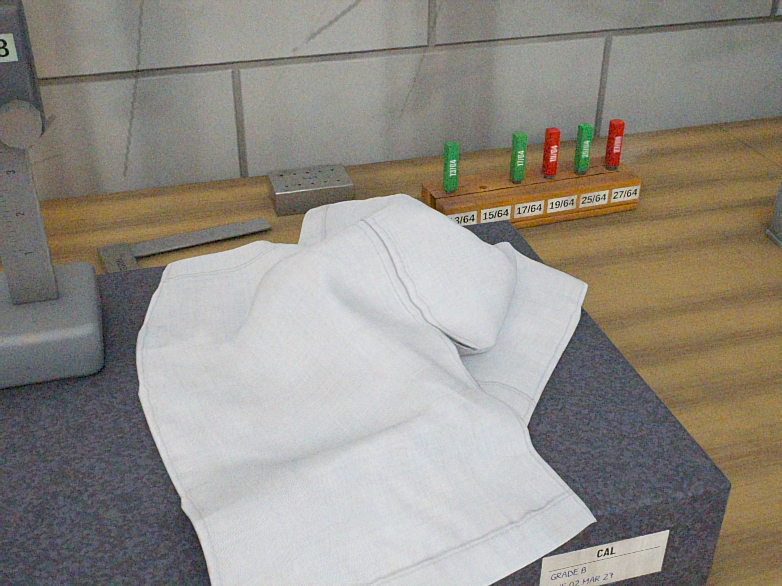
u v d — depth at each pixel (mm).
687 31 1060
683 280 818
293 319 551
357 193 962
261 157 997
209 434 508
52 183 950
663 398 679
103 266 827
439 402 484
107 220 911
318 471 447
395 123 1019
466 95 1026
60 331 541
